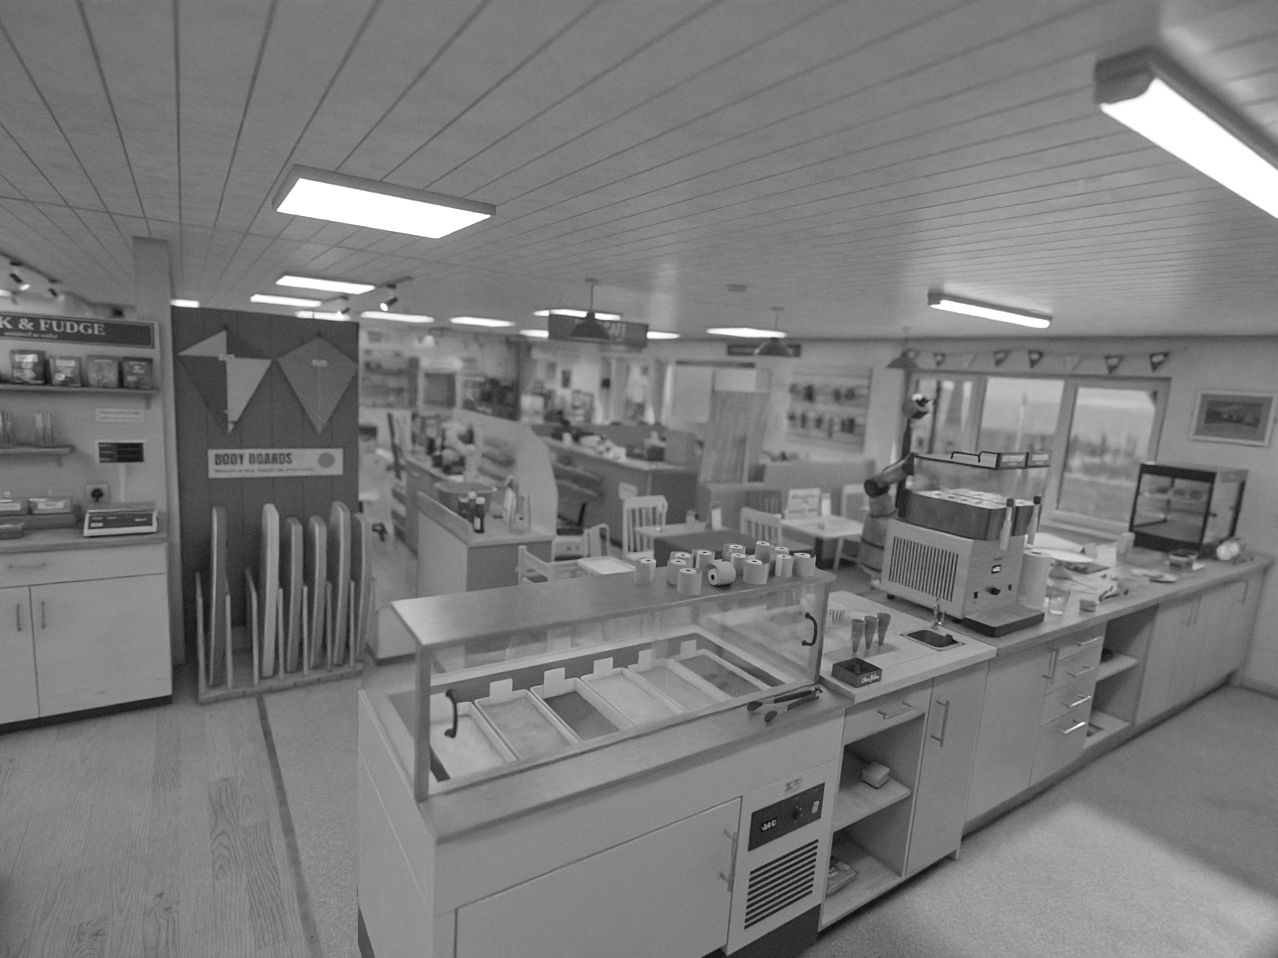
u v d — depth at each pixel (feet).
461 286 15.439
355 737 10.605
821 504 18.408
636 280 12.427
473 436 19.742
